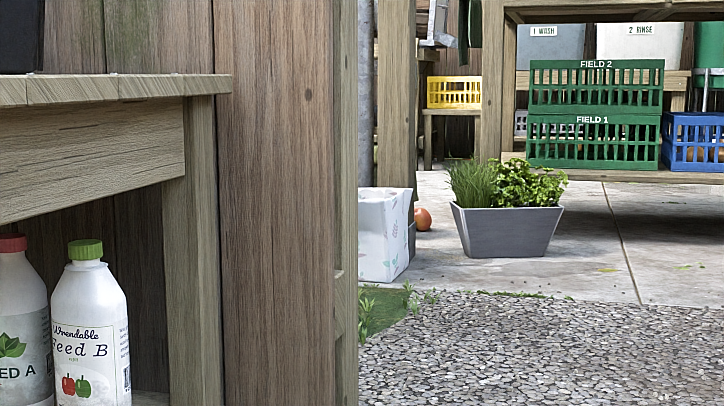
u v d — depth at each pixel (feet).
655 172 8.014
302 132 3.011
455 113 13.849
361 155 7.337
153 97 2.425
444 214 9.798
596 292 6.316
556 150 8.325
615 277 6.776
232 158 3.097
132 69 3.141
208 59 3.057
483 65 7.919
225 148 3.097
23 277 2.868
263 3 2.970
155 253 3.244
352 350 3.435
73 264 2.766
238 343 3.215
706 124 7.930
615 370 4.672
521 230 7.386
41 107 2.075
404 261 6.958
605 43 13.250
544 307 5.926
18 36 2.539
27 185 2.032
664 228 8.896
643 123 8.072
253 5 2.980
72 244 2.747
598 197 11.116
